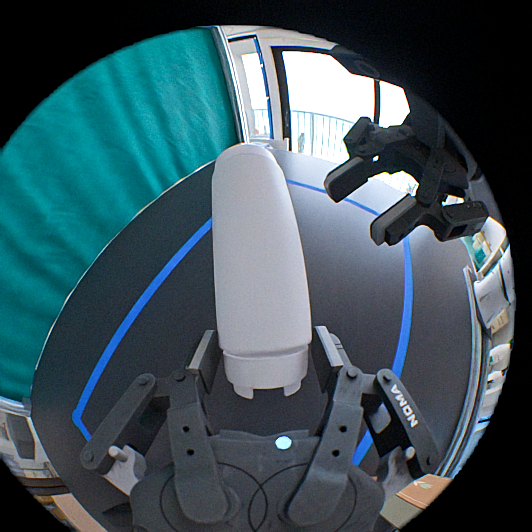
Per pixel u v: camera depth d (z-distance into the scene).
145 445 0.057
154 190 0.464
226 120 0.475
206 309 0.276
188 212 0.407
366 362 0.200
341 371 0.065
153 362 0.250
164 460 0.177
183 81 0.207
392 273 0.250
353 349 0.212
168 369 0.242
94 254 0.400
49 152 0.108
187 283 0.304
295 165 0.478
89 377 0.250
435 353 0.164
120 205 0.397
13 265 0.165
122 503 0.111
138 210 0.467
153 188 0.457
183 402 0.062
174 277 0.316
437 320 0.186
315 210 0.347
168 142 0.386
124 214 0.425
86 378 0.250
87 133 0.164
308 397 0.197
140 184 0.411
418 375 0.163
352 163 0.071
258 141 1.475
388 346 0.200
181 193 0.471
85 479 0.134
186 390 0.067
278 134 1.311
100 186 0.306
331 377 0.072
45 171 0.136
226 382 0.224
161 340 0.264
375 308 0.230
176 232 0.376
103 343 0.279
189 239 0.356
